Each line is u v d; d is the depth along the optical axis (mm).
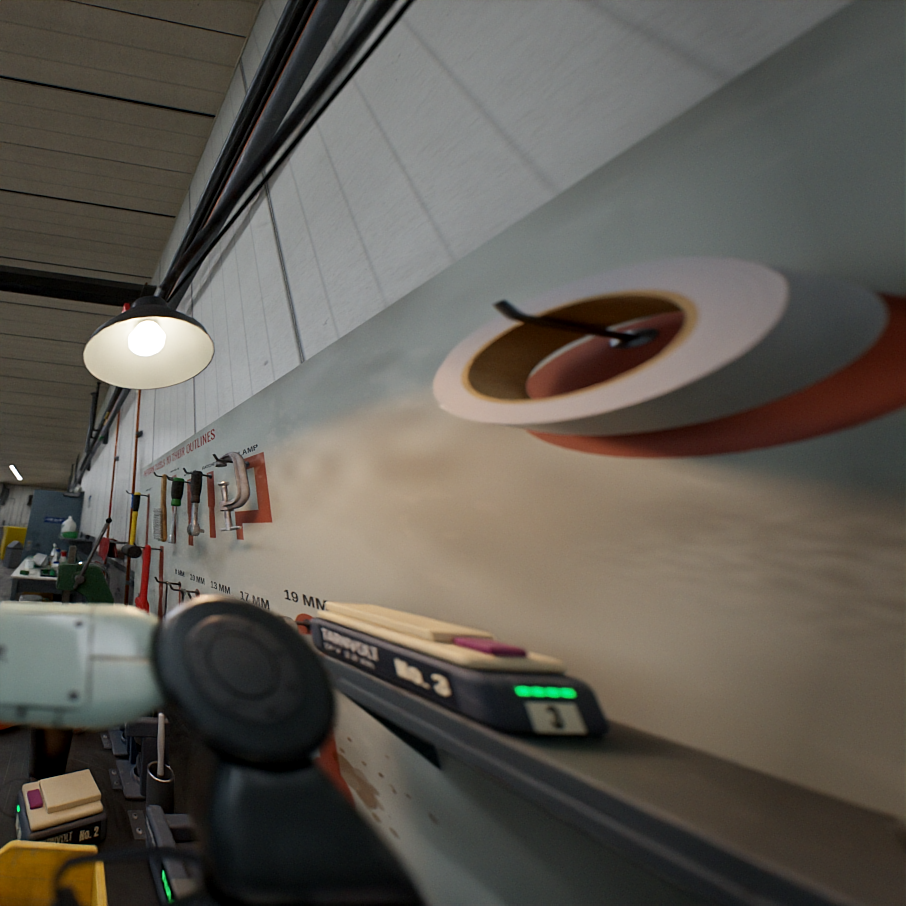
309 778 100
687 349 136
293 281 573
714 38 197
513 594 221
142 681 127
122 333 426
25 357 3032
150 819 379
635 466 182
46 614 154
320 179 545
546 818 193
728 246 166
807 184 150
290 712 110
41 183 1481
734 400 139
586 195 218
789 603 139
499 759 131
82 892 314
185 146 1300
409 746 250
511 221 280
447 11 370
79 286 1835
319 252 517
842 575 131
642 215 194
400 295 370
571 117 254
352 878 84
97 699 124
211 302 944
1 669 136
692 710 156
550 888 187
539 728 153
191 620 140
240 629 134
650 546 174
